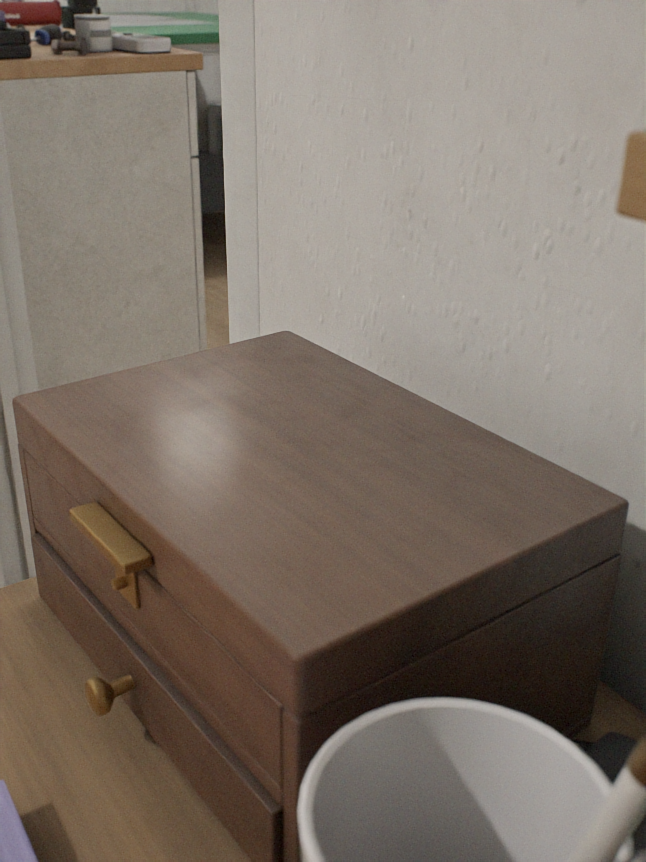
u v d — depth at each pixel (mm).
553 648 335
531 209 388
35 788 346
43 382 1739
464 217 423
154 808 338
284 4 498
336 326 531
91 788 346
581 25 346
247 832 306
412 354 479
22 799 341
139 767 355
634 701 407
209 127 4629
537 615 320
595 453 391
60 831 329
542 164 377
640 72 330
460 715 252
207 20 3629
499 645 312
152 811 337
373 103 456
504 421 433
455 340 448
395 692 286
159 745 354
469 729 254
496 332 423
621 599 399
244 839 310
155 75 1637
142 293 1782
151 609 332
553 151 371
